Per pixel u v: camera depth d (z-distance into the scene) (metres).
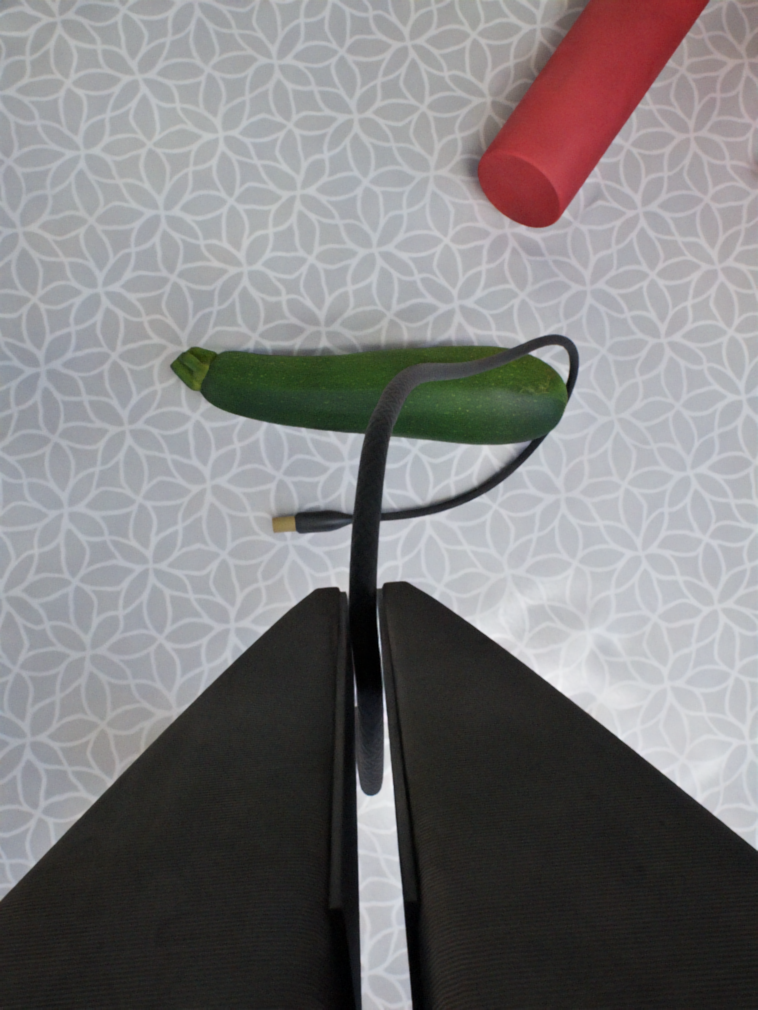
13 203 0.371
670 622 0.379
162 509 0.367
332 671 0.092
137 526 0.366
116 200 0.375
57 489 0.365
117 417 0.369
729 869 0.056
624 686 0.376
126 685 0.361
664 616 0.379
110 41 0.380
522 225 0.387
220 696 0.087
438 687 0.085
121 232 0.374
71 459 0.366
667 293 0.390
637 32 0.341
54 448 0.366
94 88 0.378
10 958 0.054
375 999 0.359
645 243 0.391
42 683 0.359
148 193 0.376
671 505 0.383
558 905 0.054
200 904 0.057
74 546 0.364
